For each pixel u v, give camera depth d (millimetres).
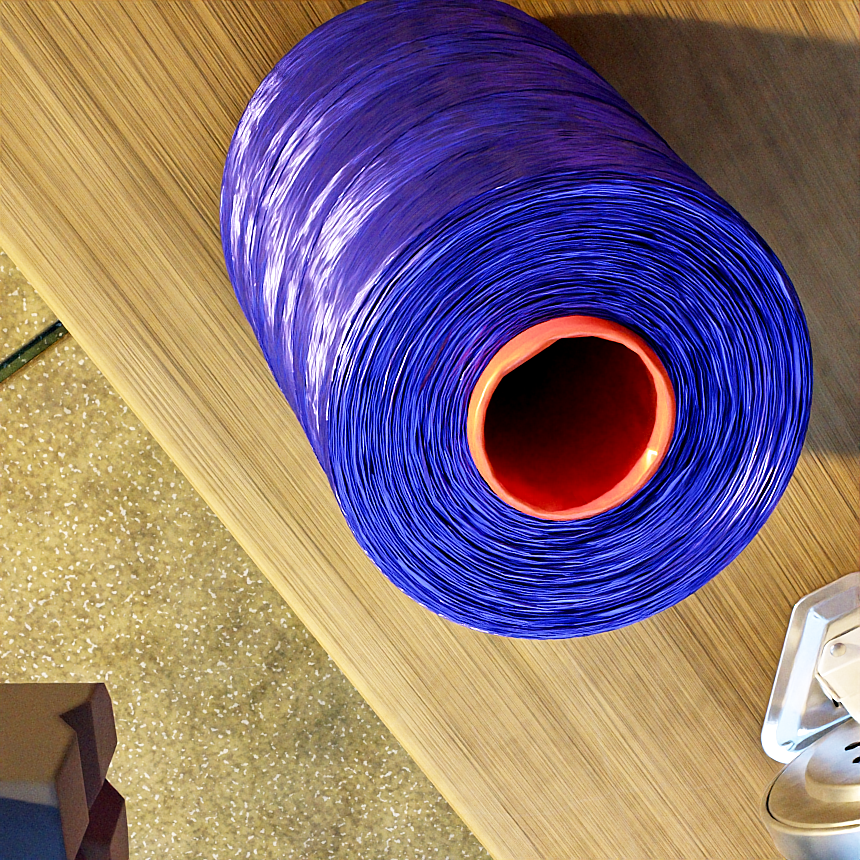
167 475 1263
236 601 1310
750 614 340
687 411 200
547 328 192
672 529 205
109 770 1363
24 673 1321
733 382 198
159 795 1377
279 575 328
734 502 204
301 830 1403
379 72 241
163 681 1334
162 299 303
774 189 305
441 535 203
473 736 347
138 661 1325
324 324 202
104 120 290
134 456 1254
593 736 349
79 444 1247
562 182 186
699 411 200
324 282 208
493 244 188
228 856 1407
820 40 295
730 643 343
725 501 204
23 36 284
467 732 346
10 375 1227
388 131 221
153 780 1371
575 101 217
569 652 340
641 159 193
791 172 304
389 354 192
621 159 190
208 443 315
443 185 195
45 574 1288
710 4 291
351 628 334
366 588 330
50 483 1258
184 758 1365
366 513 200
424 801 1401
